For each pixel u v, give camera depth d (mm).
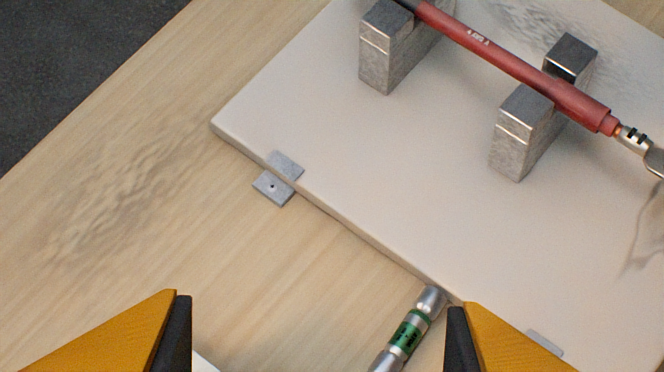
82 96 1732
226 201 614
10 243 604
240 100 631
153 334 130
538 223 592
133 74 655
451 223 593
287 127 622
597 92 631
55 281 593
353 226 597
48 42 1781
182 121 639
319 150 615
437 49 646
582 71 576
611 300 571
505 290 574
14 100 1730
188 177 622
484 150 614
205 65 657
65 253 600
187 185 619
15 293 590
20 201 616
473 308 144
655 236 588
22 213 612
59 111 1719
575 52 580
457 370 133
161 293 144
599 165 608
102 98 647
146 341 128
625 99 628
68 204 614
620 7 674
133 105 644
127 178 622
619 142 563
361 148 615
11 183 621
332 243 602
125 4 1815
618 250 584
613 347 559
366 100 630
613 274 578
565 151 613
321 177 607
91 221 609
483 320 140
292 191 612
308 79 637
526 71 578
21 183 621
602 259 582
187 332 142
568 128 620
